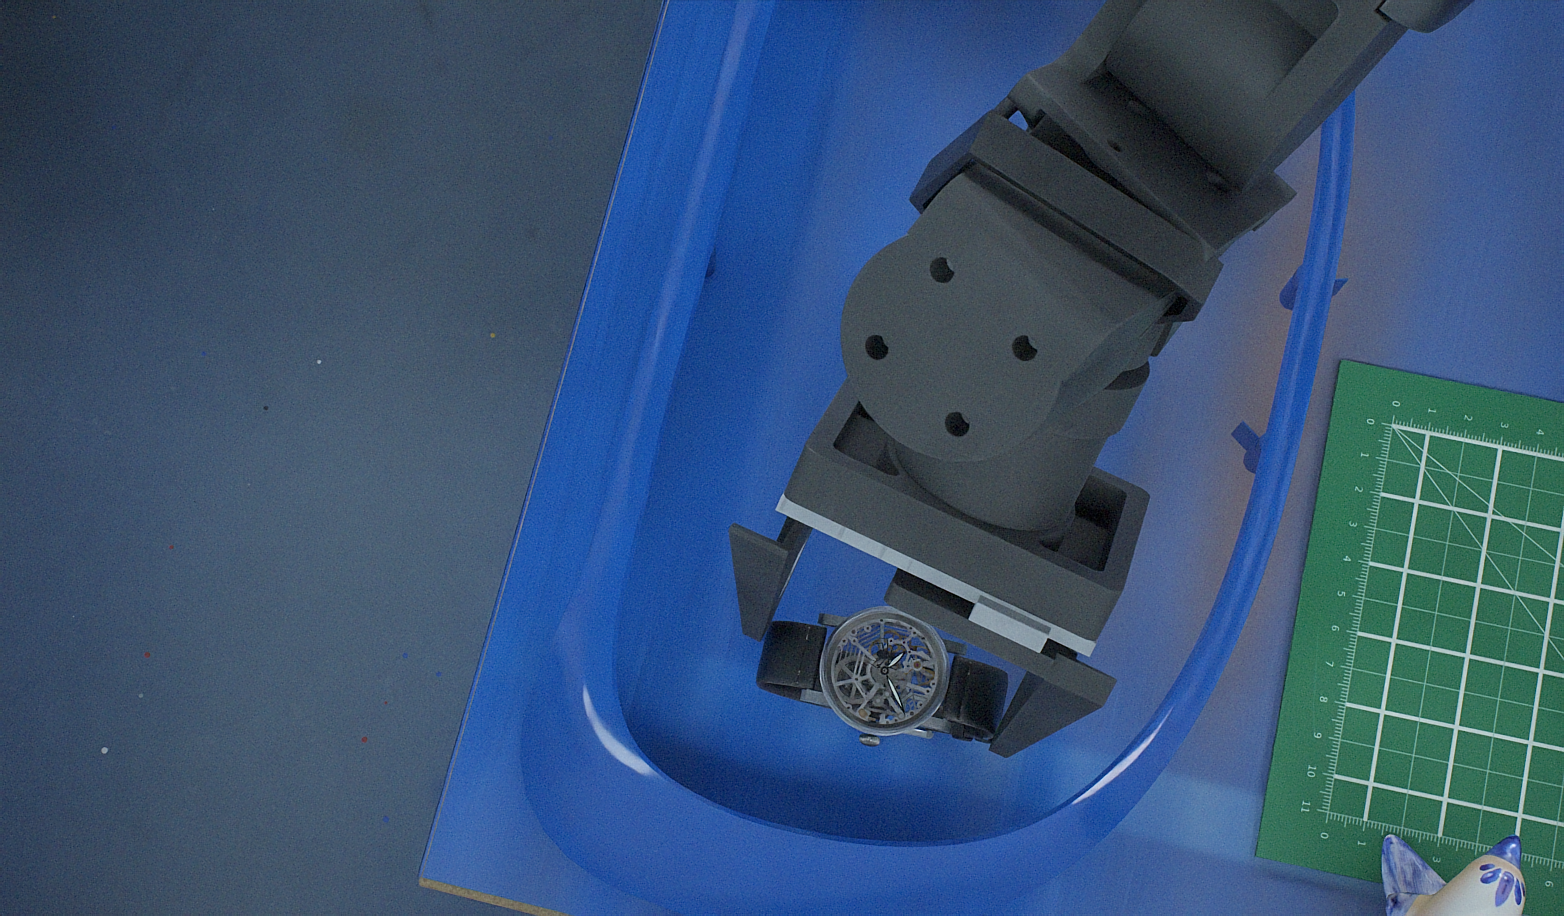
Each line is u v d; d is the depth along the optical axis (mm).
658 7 1699
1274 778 838
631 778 806
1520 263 877
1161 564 856
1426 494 857
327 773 1595
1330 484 858
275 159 1678
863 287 608
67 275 1662
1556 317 873
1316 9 605
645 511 860
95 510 1630
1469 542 854
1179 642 850
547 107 1685
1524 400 864
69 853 1586
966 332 598
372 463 1636
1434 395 864
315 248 1665
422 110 1684
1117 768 782
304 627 1614
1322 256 814
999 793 840
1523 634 847
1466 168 884
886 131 887
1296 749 840
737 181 883
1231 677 848
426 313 1656
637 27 1696
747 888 810
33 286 1660
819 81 891
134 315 1656
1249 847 836
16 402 1644
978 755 843
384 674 1608
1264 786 840
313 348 1651
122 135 1681
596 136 1681
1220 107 617
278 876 1582
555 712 825
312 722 1602
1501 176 883
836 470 693
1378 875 831
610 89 1687
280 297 1658
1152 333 675
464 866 835
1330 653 846
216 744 1599
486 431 1640
